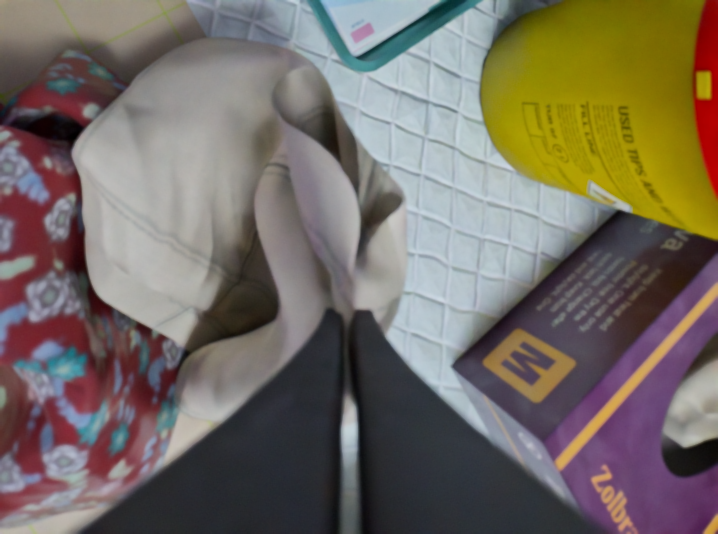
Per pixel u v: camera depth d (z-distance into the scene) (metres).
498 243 0.321
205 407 0.206
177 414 0.244
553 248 0.334
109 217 0.182
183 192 0.188
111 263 0.183
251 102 0.222
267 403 0.055
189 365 0.230
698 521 0.266
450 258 0.310
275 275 0.155
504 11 0.333
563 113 0.254
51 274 0.173
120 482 0.212
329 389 0.060
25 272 0.166
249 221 0.241
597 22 0.247
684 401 0.273
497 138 0.313
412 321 0.300
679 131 0.197
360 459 0.052
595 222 0.347
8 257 0.165
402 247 0.120
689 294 0.273
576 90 0.246
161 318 0.226
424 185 0.307
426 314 0.303
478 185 0.319
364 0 0.287
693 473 0.295
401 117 0.305
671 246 0.302
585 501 0.245
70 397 0.178
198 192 0.194
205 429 0.259
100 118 0.185
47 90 0.193
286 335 0.141
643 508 0.255
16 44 0.242
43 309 0.169
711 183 0.182
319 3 0.274
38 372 0.166
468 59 0.322
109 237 0.182
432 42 0.315
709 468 0.272
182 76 0.208
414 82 0.309
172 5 0.266
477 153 0.320
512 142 0.301
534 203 0.332
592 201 0.347
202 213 0.200
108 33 0.255
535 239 0.330
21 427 0.190
